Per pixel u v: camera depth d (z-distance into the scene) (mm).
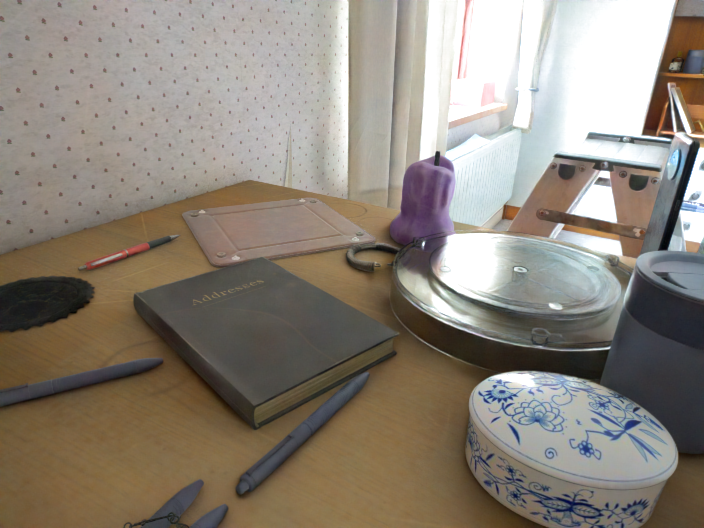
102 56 682
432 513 292
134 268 586
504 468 288
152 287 543
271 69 981
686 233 2541
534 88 2502
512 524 287
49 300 507
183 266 595
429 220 655
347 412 370
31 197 644
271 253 628
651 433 285
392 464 325
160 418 358
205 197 855
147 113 763
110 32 683
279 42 983
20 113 610
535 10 2179
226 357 391
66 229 695
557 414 289
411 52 1114
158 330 450
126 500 294
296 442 329
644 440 279
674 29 2747
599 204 2743
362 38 1044
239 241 662
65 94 651
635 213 1004
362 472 319
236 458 326
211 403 374
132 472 313
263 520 284
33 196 646
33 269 575
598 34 2482
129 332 460
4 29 575
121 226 712
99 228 702
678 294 306
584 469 265
